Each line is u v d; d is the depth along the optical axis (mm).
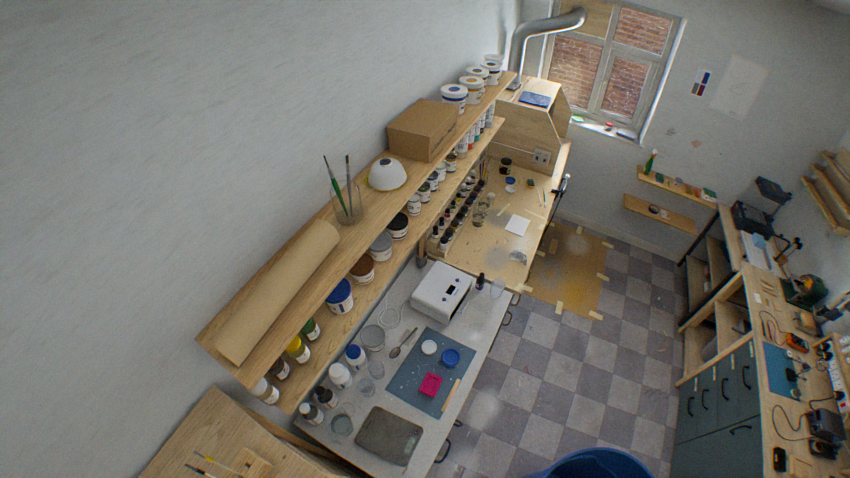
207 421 632
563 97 2318
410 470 1021
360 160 1028
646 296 2479
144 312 504
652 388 1928
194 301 615
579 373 2074
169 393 594
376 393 1231
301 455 975
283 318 681
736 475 973
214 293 663
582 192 2859
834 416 814
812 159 1511
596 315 2388
